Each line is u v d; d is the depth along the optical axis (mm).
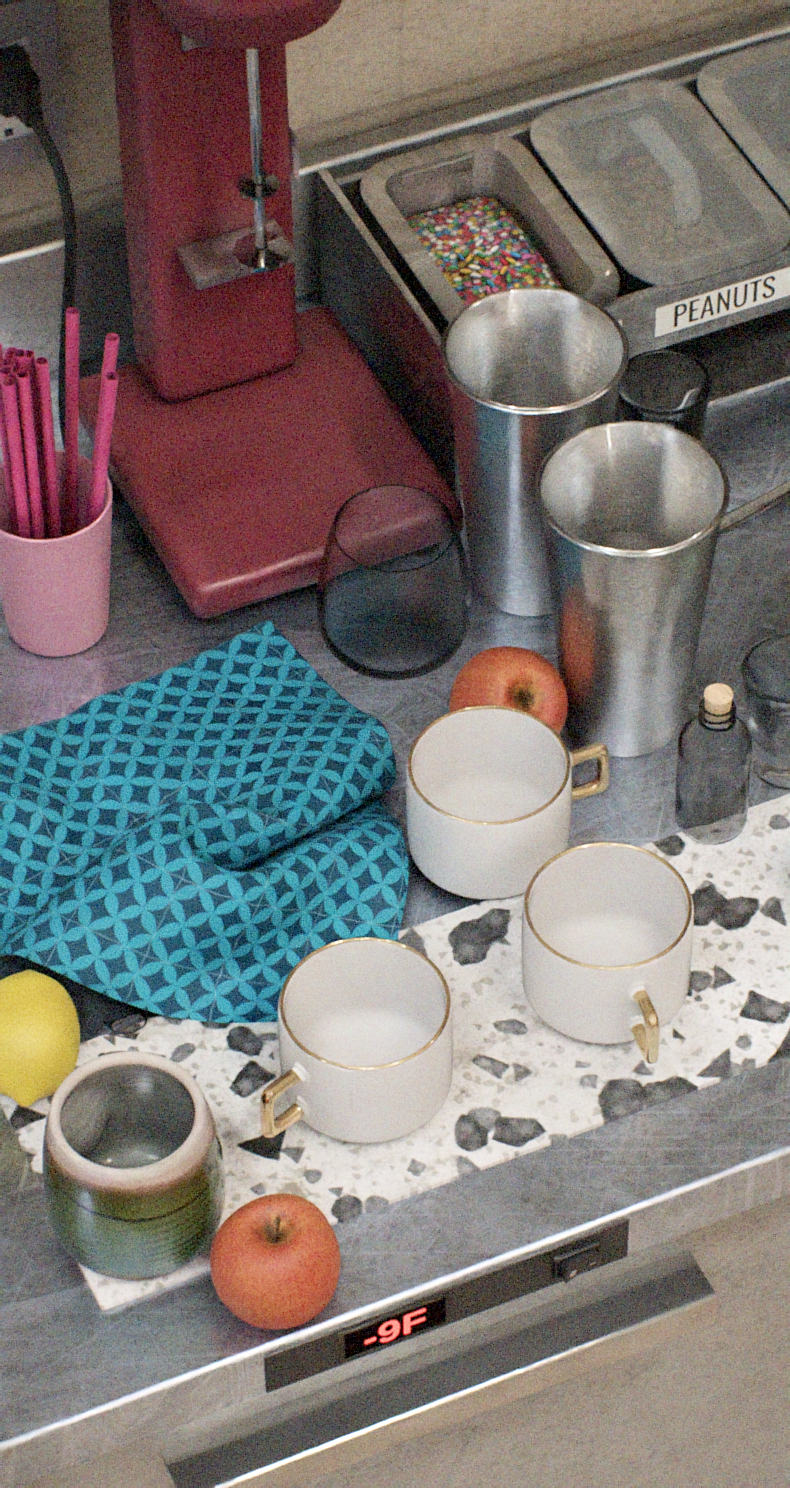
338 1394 2152
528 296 2326
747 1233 2226
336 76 2503
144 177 2333
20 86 2334
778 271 2458
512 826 2204
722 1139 2146
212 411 2458
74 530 2370
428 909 2251
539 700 2288
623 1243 2131
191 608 2375
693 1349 2286
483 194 2532
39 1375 2052
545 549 2351
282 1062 2130
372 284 2474
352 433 2444
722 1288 2254
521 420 2266
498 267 2477
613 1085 2166
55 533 2337
